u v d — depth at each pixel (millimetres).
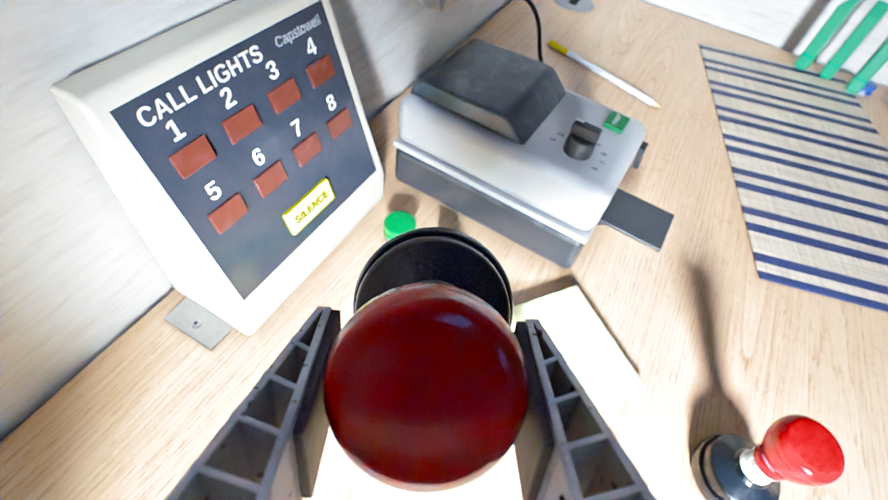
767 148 590
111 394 314
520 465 90
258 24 290
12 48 211
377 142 511
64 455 287
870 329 425
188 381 326
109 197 292
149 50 250
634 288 424
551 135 382
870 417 368
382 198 459
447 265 140
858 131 645
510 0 804
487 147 374
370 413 80
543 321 380
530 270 423
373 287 142
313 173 359
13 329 273
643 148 404
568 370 89
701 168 550
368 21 457
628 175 525
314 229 373
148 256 342
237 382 329
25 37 214
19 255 257
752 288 440
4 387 284
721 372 379
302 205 351
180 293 368
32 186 247
